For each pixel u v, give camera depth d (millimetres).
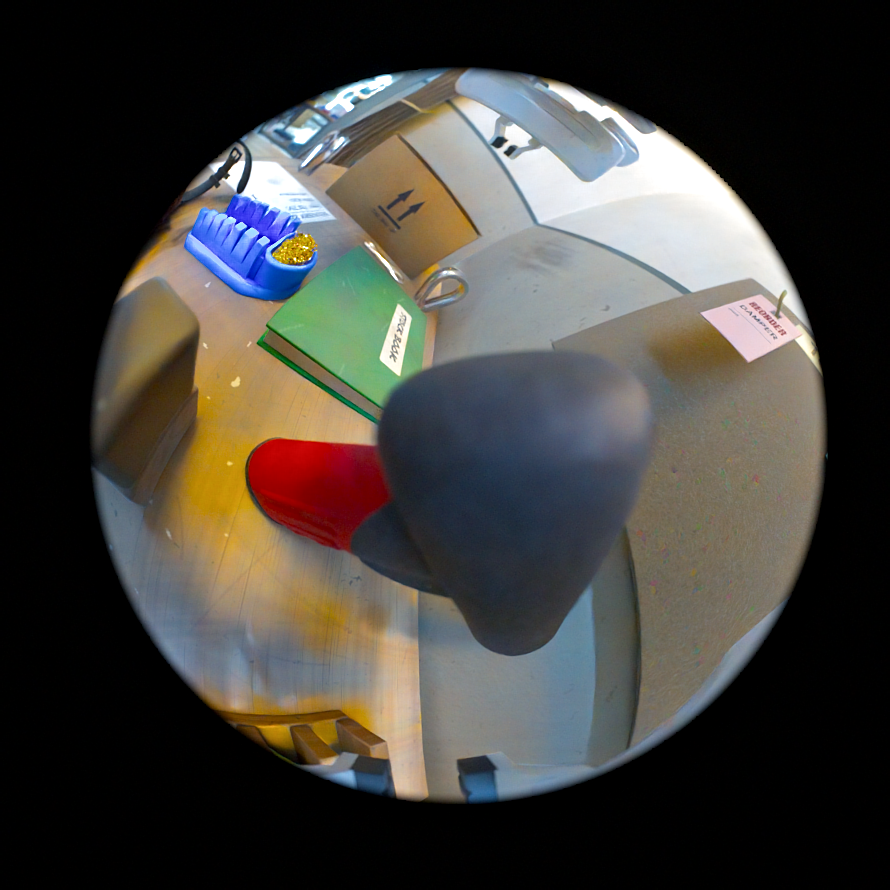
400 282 310
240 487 83
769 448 54
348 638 96
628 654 71
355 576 124
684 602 62
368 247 263
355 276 189
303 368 136
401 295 267
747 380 77
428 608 163
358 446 69
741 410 78
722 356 97
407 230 285
